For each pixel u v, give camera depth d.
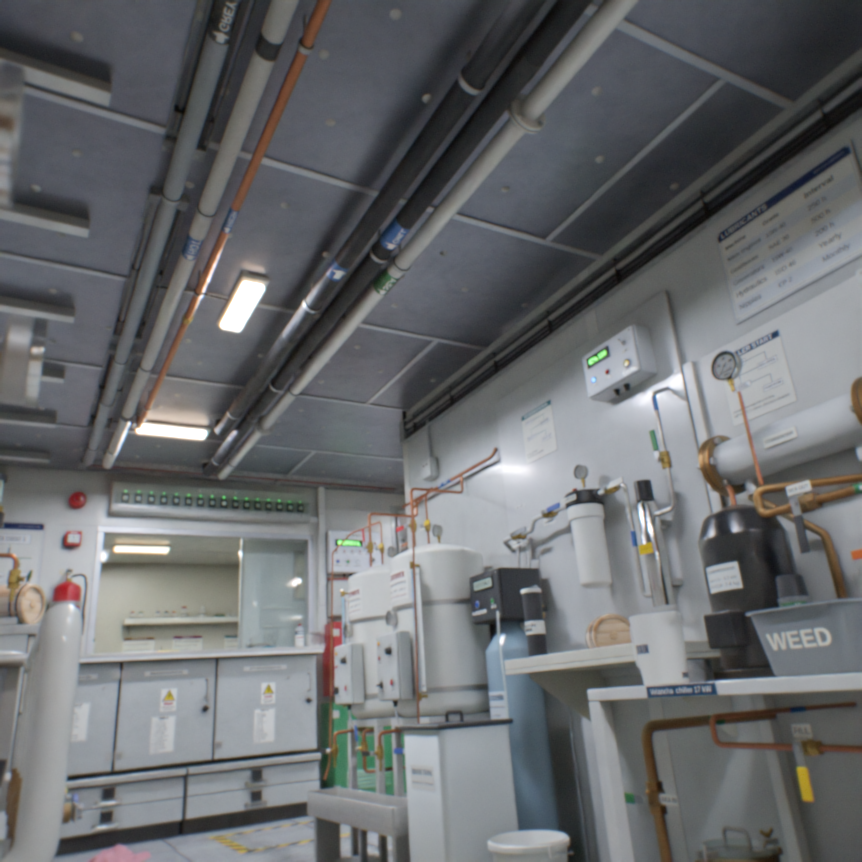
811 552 1.831
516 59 1.749
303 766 4.404
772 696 1.902
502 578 2.674
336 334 2.953
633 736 2.336
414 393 3.828
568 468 2.733
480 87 1.793
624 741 2.367
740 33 1.846
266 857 3.240
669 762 2.197
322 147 2.107
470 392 3.442
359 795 3.043
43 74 1.760
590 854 2.450
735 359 1.746
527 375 3.068
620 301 2.611
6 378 0.536
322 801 3.007
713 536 1.784
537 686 2.601
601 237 2.620
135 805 3.937
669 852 1.551
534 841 2.169
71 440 4.126
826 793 1.783
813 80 2.009
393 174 2.099
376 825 2.562
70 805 0.820
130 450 4.342
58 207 2.279
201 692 4.323
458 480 3.475
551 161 2.228
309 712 4.579
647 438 2.394
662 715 2.238
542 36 1.677
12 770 1.220
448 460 3.582
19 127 0.405
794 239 2.017
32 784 0.733
